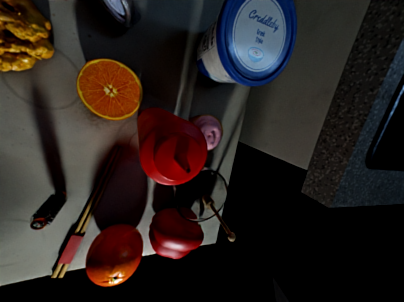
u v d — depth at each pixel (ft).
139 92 0.735
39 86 0.706
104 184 0.878
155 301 0.251
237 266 5.297
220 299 5.409
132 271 0.831
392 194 0.817
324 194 0.702
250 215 4.908
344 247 7.251
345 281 5.831
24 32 0.602
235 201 4.557
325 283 5.657
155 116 0.520
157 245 0.886
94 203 0.886
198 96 0.941
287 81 0.907
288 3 0.595
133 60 0.790
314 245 6.522
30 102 0.710
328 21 0.750
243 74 0.610
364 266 6.696
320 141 0.729
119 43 0.756
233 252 5.068
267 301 5.557
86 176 0.854
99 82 0.680
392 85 0.597
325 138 0.713
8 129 0.711
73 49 0.711
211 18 0.860
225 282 5.289
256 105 1.114
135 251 0.835
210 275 4.972
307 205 5.723
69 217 0.880
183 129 0.422
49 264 0.911
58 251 0.908
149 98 0.856
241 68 0.600
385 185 0.774
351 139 0.635
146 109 0.829
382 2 0.602
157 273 4.267
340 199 0.688
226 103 1.014
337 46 0.707
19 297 3.284
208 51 0.681
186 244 0.886
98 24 0.717
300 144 0.810
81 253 0.953
